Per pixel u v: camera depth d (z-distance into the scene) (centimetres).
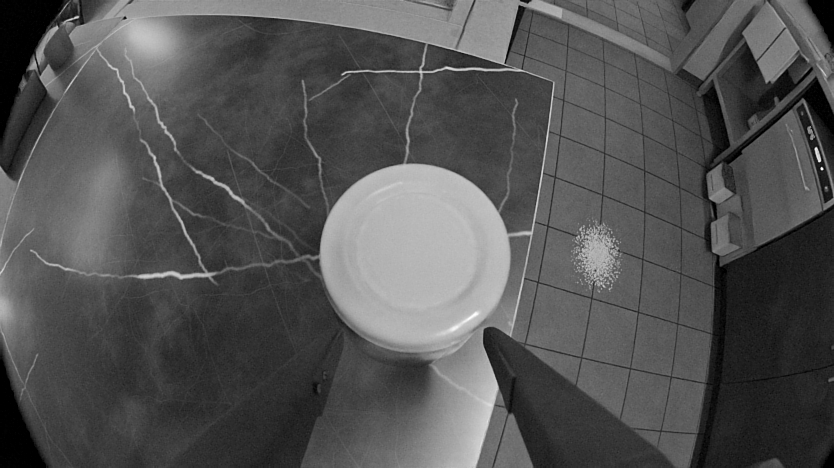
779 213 93.5
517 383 9.8
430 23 29.6
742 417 85.0
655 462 5.3
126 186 19.6
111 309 17.0
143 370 16.3
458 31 29.6
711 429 103.6
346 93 23.5
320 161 21.6
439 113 23.7
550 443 7.0
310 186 21.1
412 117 23.4
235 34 24.8
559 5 173.3
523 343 111.9
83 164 19.6
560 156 136.0
